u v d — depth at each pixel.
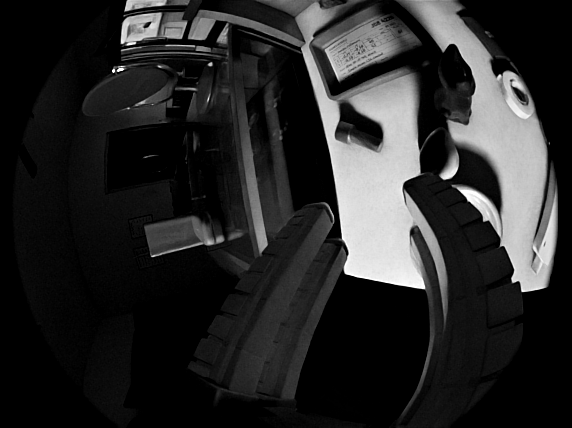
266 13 0.166
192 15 0.098
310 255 0.081
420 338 0.688
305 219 0.092
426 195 0.053
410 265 0.185
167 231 0.450
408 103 0.144
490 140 0.071
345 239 0.270
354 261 0.262
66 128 0.776
